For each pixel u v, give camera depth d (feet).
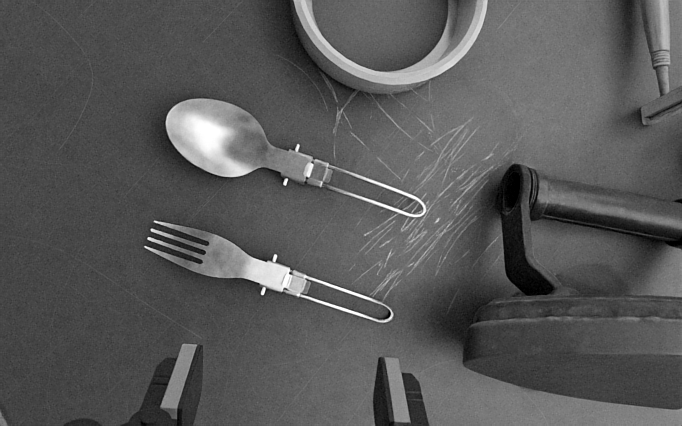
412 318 1.223
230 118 1.167
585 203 1.188
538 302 1.039
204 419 1.153
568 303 1.022
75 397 1.120
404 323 1.220
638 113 1.321
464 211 1.251
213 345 1.162
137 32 1.167
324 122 1.215
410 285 1.226
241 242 1.179
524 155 1.276
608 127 1.309
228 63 1.191
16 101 1.128
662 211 1.213
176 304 1.155
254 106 1.195
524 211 1.142
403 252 1.227
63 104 1.140
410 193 1.235
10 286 1.112
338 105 1.221
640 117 1.322
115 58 1.159
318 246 1.201
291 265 1.191
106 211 1.143
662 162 1.325
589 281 1.286
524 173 1.165
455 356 1.233
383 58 1.210
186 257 1.162
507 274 1.166
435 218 1.240
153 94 1.166
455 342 1.235
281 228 1.192
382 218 1.224
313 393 1.186
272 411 1.173
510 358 1.009
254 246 1.182
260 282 1.135
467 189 1.254
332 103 1.219
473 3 1.171
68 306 1.125
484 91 1.269
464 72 1.265
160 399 0.668
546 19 1.299
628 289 1.298
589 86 1.307
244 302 1.174
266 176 1.192
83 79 1.148
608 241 1.297
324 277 1.200
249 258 1.134
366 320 1.209
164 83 1.170
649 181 1.318
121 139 1.153
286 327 1.184
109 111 1.152
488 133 1.266
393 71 1.214
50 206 1.128
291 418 1.178
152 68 1.168
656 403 1.234
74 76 1.146
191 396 0.694
